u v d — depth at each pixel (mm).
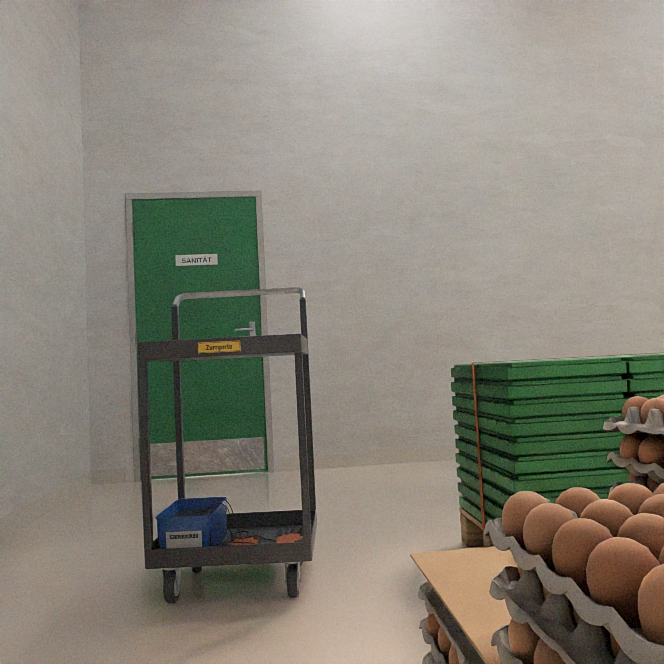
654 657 290
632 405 846
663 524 400
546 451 1775
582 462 1787
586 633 396
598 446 1792
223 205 4253
